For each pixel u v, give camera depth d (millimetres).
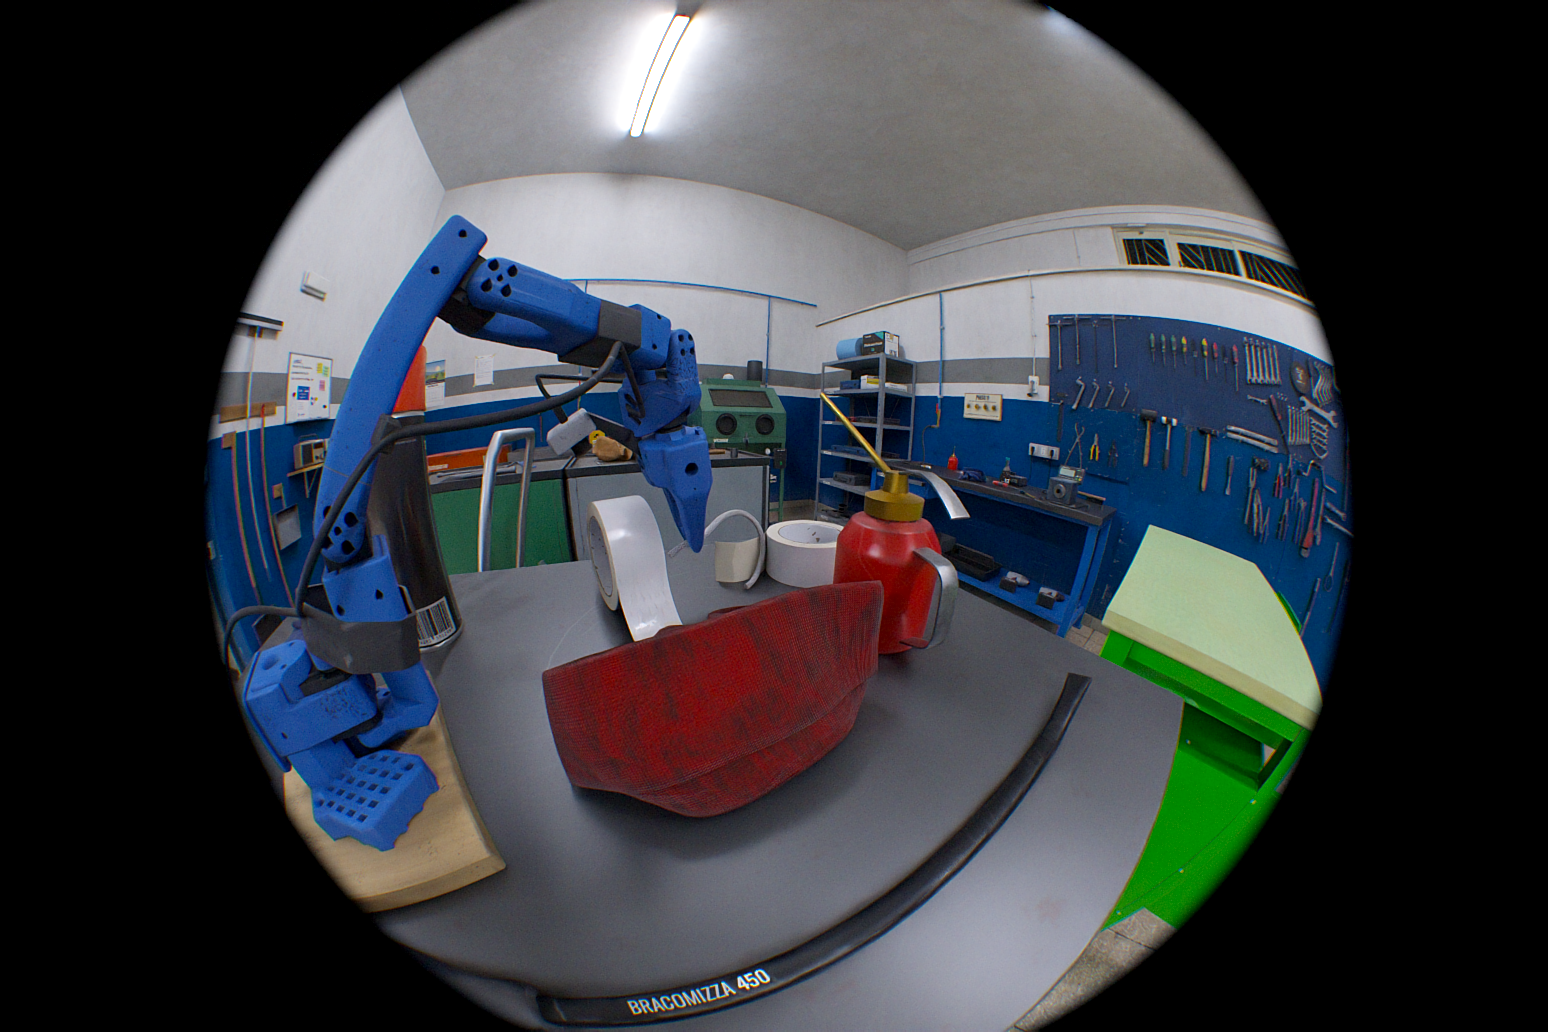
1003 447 2198
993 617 280
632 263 2840
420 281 62
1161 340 970
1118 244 1699
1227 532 762
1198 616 290
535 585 305
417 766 64
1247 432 567
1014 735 148
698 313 3338
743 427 3291
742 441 3326
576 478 941
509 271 98
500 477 822
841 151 2208
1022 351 1907
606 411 3187
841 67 1028
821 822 114
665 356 200
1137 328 1104
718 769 109
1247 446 585
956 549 2397
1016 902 54
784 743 125
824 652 164
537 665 195
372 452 58
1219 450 779
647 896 71
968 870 78
